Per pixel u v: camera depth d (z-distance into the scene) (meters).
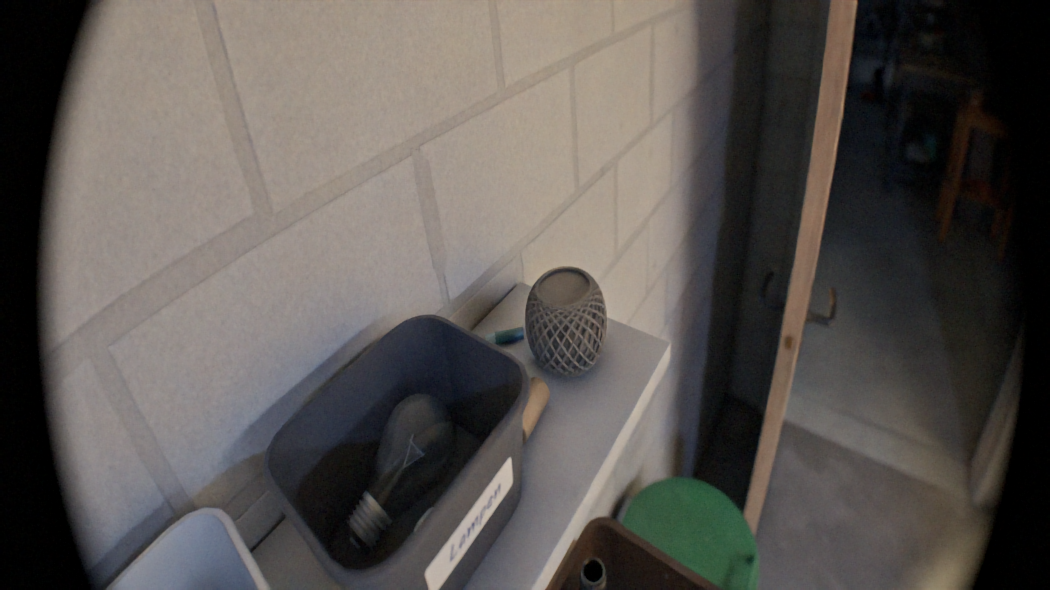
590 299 0.395
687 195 1.053
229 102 0.263
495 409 0.346
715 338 1.686
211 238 0.269
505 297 0.530
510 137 0.490
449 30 0.394
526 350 0.457
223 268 0.279
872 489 1.697
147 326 0.245
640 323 0.955
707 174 1.162
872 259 2.818
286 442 0.292
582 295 0.401
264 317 0.308
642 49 0.713
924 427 1.848
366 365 0.338
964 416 1.832
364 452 0.346
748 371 2.061
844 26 0.643
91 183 0.206
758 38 1.395
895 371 2.114
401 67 0.361
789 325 0.895
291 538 0.330
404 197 0.390
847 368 2.186
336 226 0.342
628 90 0.699
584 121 0.610
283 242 0.310
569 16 0.535
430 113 0.395
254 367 0.308
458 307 0.476
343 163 0.337
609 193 0.714
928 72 2.891
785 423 2.012
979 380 1.953
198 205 0.259
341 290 0.357
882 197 3.396
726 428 2.046
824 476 1.785
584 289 0.408
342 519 0.335
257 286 0.300
